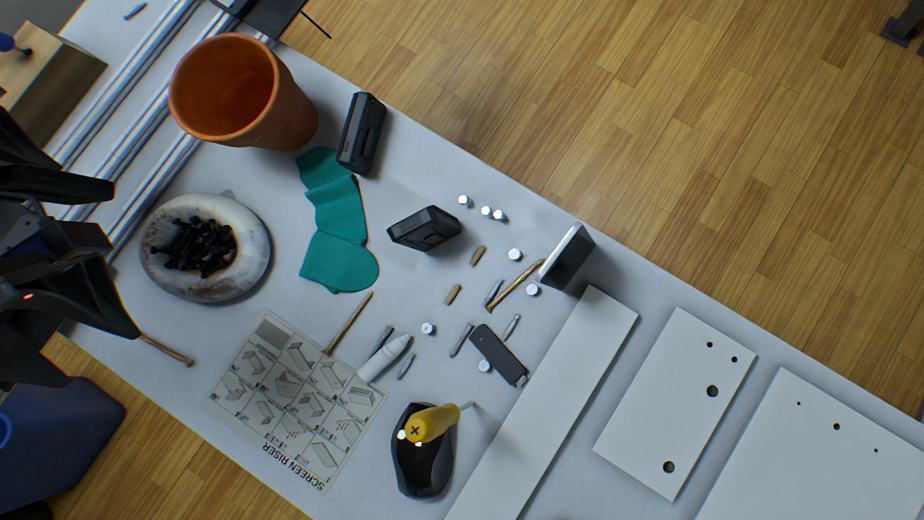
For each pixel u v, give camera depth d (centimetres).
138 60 86.1
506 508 72.8
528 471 73.5
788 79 164.7
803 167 159.9
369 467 76.0
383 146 83.9
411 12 174.1
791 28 167.4
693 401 74.1
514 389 76.9
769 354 76.2
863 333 151.3
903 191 157.4
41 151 61.8
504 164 164.1
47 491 144.7
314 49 173.5
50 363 51.2
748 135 162.3
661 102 165.2
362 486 75.6
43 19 110.2
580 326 76.4
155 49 87.6
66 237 52.3
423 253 80.8
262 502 150.8
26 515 146.1
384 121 84.6
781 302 153.7
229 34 72.8
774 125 162.4
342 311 79.9
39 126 84.5
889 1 167.5
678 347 75.3
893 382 148.7
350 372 78.3
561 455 75.2
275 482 76.2
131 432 155.6
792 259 155.6
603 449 73.5
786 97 163.7
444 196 82.1
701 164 161.4
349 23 174.5
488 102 167.7
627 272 79.0
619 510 73.6
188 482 152.6
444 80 169.6
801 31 167.1
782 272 155.1
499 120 166.6
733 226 157.9
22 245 50.3
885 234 155.6
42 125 84.8
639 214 159.7
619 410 74.3
